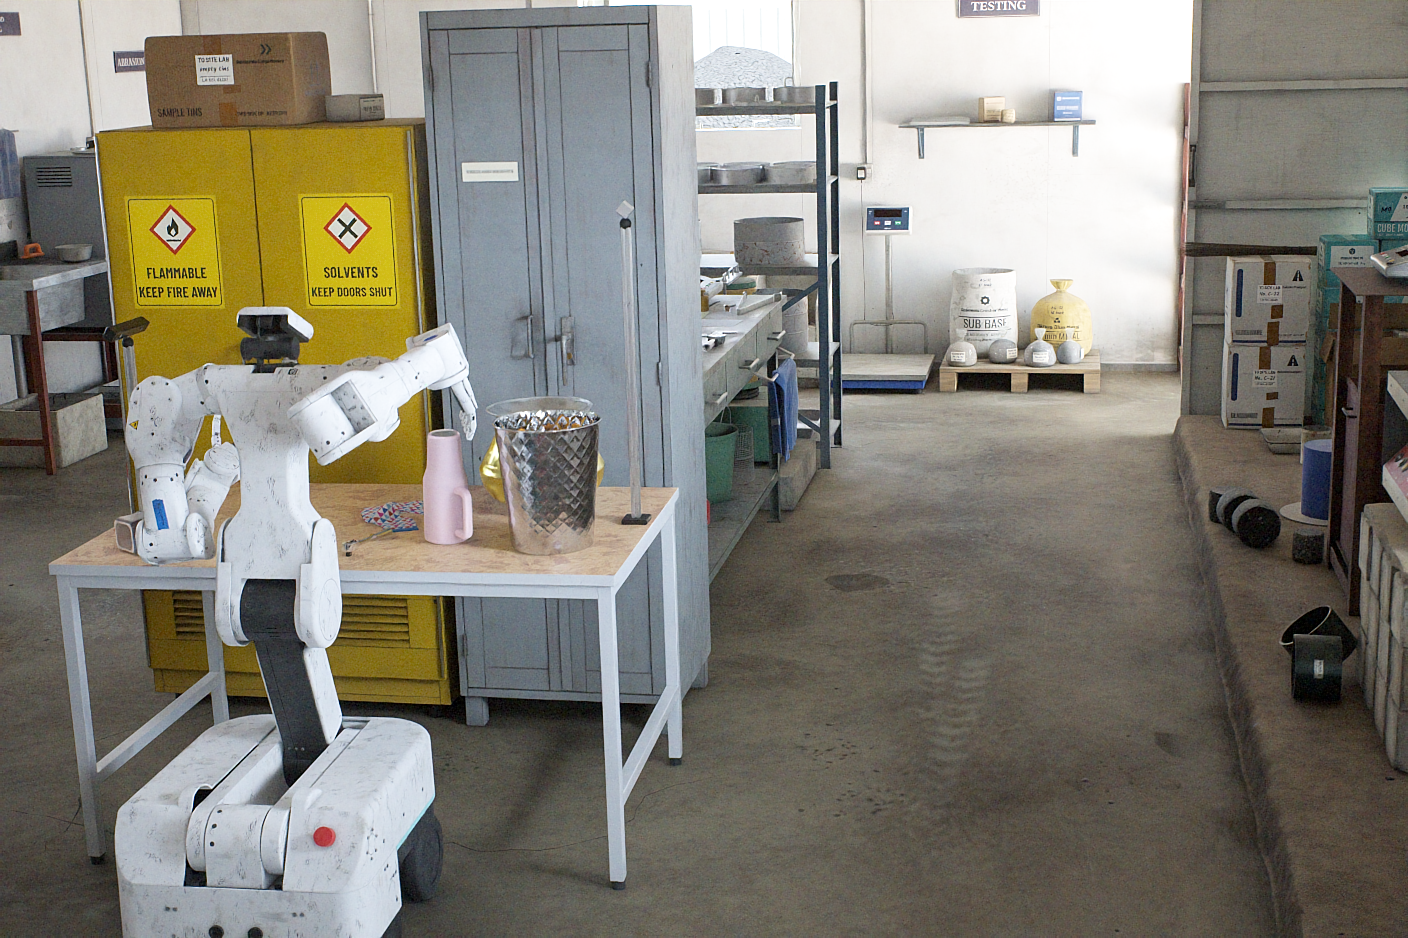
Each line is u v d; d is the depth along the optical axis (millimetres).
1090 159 9748
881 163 9957
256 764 3887
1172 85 9586
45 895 4167
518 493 4074
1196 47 8041
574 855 4297
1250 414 7992
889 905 4010
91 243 8861
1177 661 5470
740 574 6463
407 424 4944
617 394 4811
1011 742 4894
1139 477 7659
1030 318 9997
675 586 4700
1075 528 6923
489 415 4891
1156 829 4346
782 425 6666
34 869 4300
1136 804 4487
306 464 3842
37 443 8220
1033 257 9920
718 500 6623
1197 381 8406
